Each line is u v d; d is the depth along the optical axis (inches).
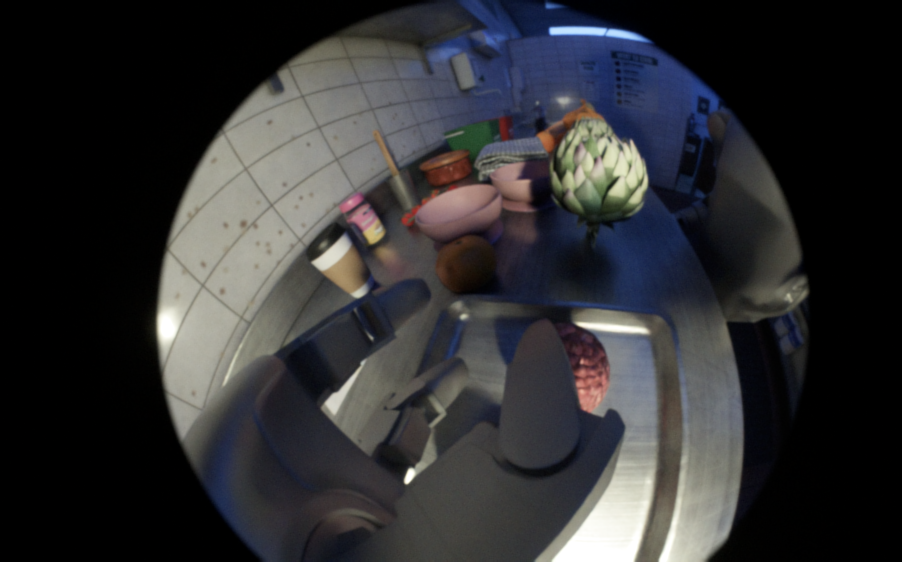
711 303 5.36
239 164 4.56
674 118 38.42
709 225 6.44
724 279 5.99
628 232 8.67
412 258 11.42
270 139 5.76
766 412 15.03
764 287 3.35
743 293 4.73
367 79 9.74
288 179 8.85
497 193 9.71
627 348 5.57
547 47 33.97
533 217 10.98
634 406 4.59
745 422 17.85
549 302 6.27
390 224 15.93
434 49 13.93
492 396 5.89
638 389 4.80
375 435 3.09
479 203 11.46
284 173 8.30
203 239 4.10
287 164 8.18
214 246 5.06
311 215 11.98
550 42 31.05
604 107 52.83
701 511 2.03
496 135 20.59
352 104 10.33
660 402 4.31
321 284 13.69
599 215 6.40
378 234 13.49
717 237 5.93
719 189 4.65
